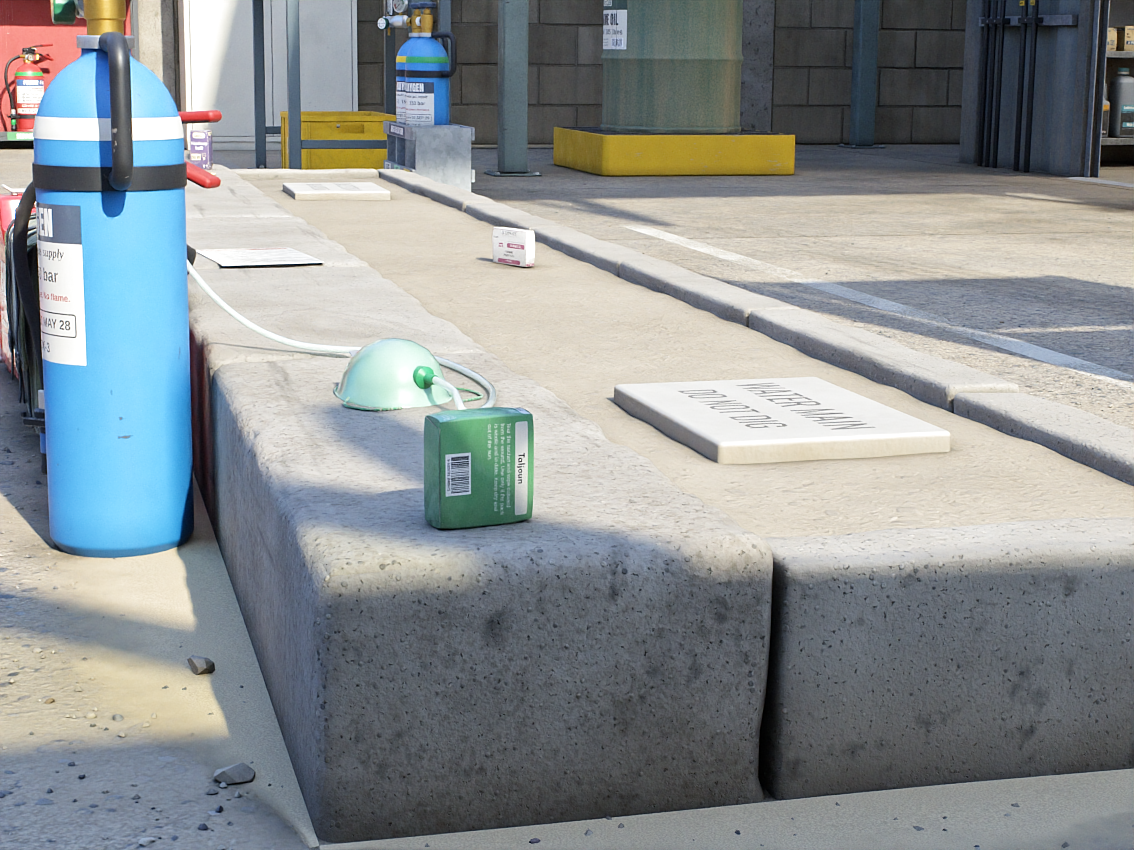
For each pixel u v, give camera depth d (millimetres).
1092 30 7606
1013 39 8274
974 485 1571
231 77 8983
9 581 1780
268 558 1435
